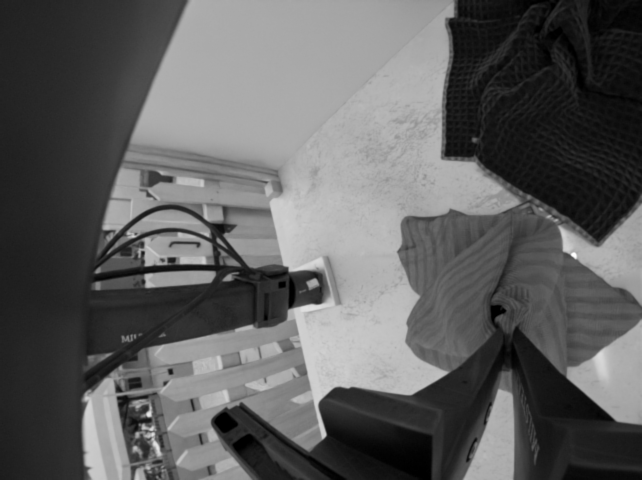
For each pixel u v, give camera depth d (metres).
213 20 0.201
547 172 0.122
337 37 0.243
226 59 0.252
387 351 0.266
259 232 1.054
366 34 0.240
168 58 0.231
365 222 0.320
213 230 0.285
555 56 0.089
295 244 0.448
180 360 0.595
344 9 0.207
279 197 0.502
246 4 0.191
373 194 0.310
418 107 0.250
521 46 0.120
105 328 0.155
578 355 0.086
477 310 0.083
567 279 0.108
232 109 0.333
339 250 0.357
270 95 0.321
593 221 0.091
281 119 0.373
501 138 0.155
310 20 0.219
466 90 0.193
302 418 0.680
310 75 0.297
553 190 0.117
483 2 0.141
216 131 0.368
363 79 0.313
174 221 0.792
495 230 0.118
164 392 0.524
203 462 0.462
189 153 0.402
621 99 0.064
